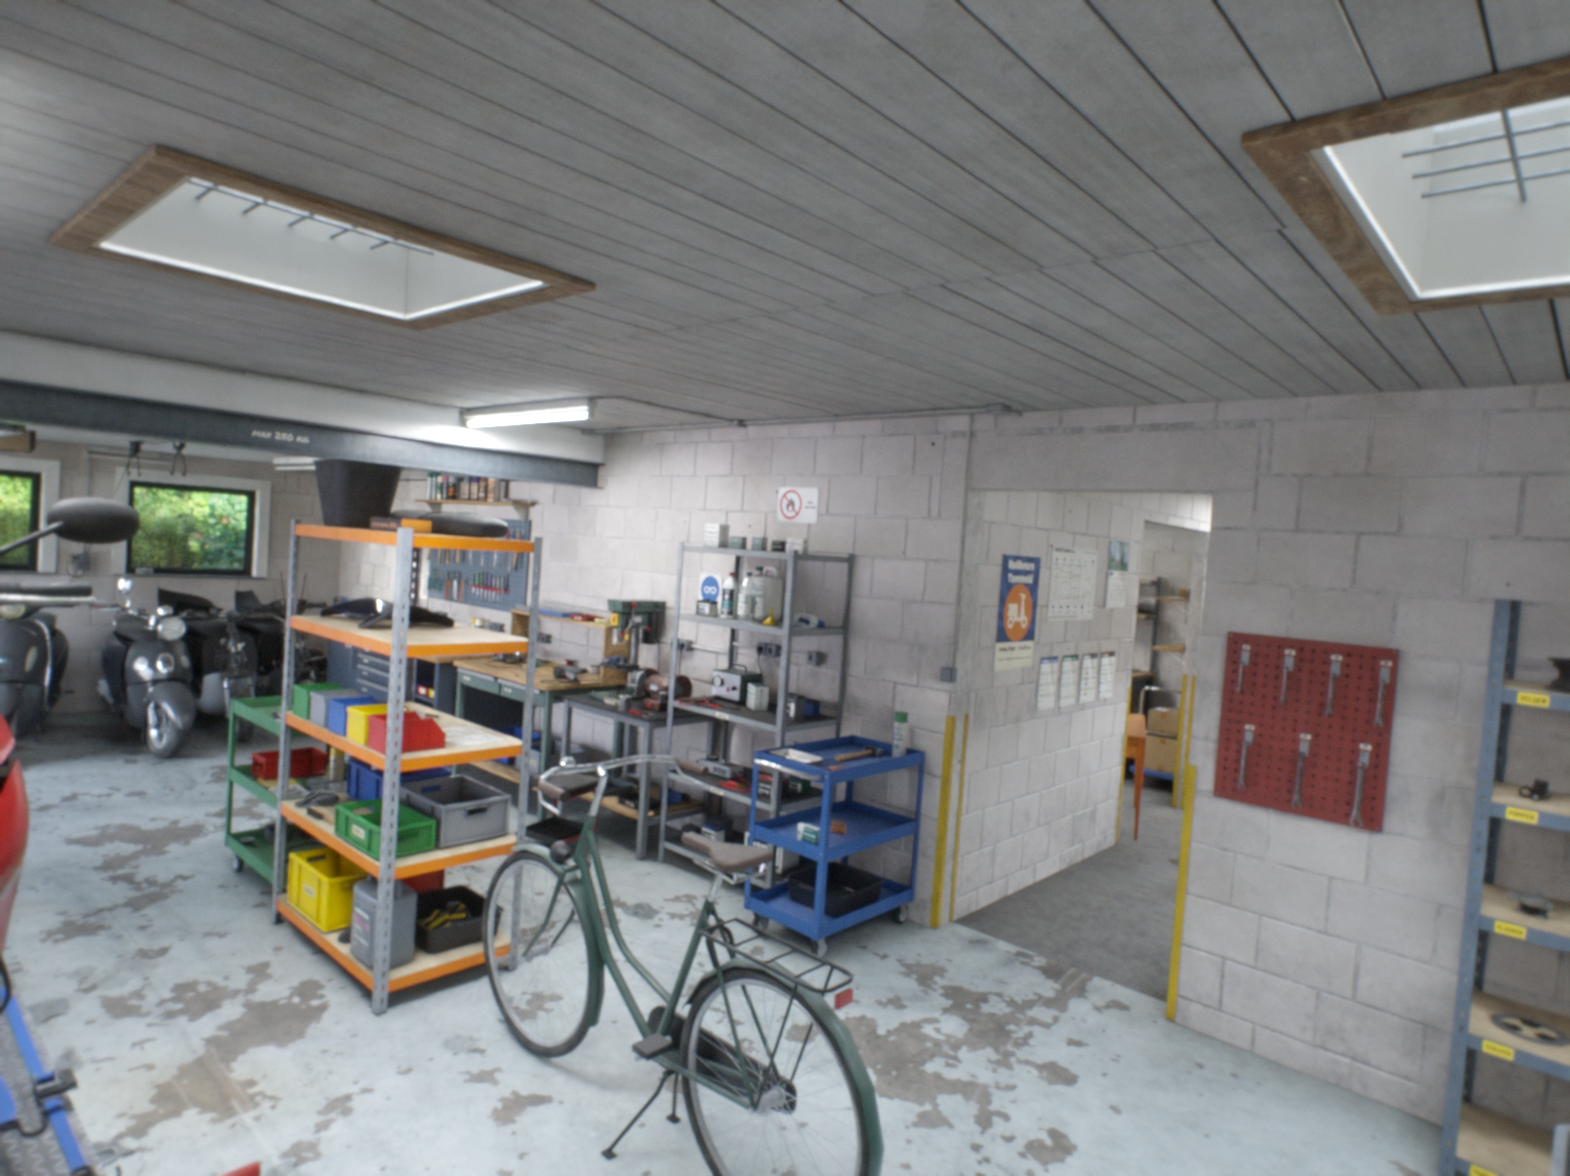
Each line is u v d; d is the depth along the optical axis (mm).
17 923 3872
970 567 4450
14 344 3989
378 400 5161
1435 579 3155
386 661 6909
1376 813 3238
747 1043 3334
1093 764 5711
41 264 2767
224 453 7560
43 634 6458
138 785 5881
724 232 2071
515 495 7089
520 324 3135
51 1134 1810
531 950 3130
